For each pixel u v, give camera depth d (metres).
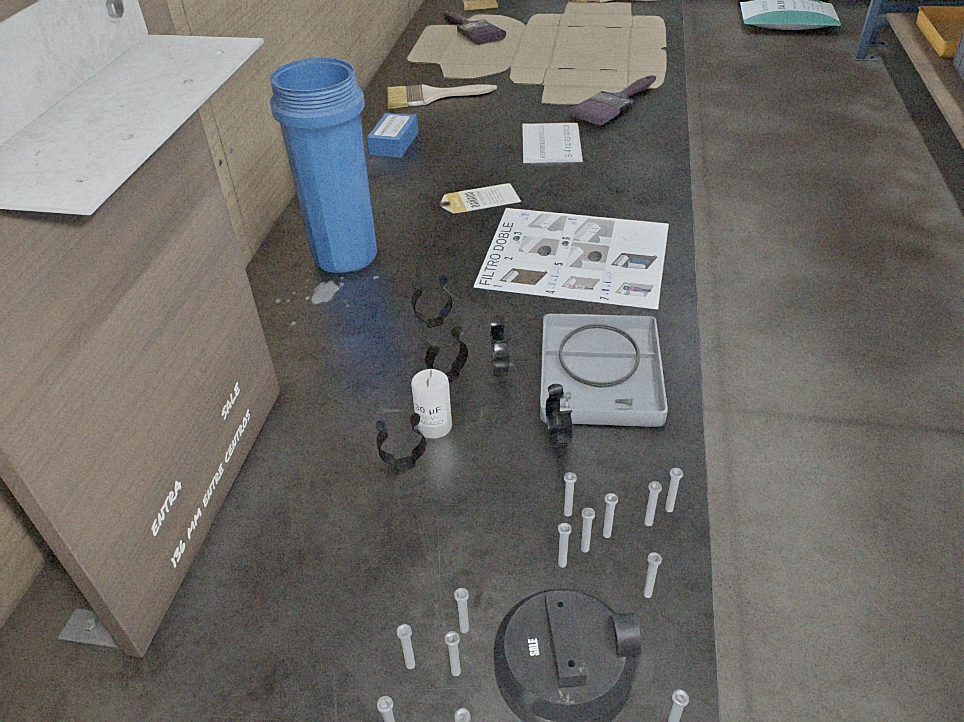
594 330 0.992
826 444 1.954
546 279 1.081
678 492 0.802
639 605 0.709
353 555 0.759
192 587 0.740
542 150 1.353
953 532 1.751
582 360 0.951
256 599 0.728
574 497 0.802
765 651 1.560
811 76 3.592
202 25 0.979
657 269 1.089
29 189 0.434
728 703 1.487
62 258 0.540
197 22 0.967
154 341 0.660
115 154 0.462
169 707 0.655
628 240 1.145
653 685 0.654
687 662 0.668
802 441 1.964
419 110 1.500
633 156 1.334
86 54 0.542
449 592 0.726
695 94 3.497
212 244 0.741
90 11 0.542
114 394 0.612
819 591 1.654
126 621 0.657
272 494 0.819
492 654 0.679
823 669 1.529
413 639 0.692
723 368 2.172
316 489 0.822
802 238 2.628
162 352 0.673
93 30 0.547
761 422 2.017
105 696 0.665
